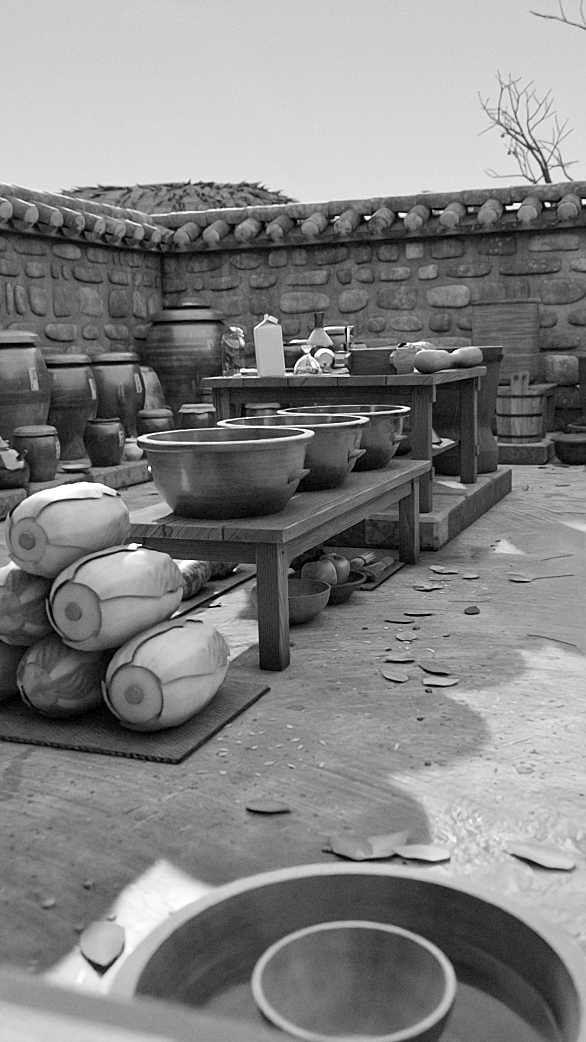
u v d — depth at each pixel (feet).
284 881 3.441
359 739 6.186
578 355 20.287
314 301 23.250
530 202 20.993
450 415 14.969
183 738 6.192
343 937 3.131
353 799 5.377
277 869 4.682
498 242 21.578
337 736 6.243
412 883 3.431
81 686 6.416
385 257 22.473
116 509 6.750
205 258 24.033
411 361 12.292
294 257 23.227
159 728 6.231
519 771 5.668
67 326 20.863
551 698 6.796
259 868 4.696
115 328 22.574
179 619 6.662
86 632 6.184
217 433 8.548
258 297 23.717
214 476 7.416
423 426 11.641
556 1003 2.955
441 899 3.383
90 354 19.714
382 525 11.763
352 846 4.839
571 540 12.025
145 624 6.422
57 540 6.243
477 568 10.696
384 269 22.589
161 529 7.508
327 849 4.822
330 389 12.003
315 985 3.071
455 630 8.443
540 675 7.264
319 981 3.081
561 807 5.221
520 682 7.128
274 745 6.129
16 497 14.688
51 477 15.679
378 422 10.011
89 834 5.070
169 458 7.499
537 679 7.181
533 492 15.814
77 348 21.211
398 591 9.808
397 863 4.707
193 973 3.206
